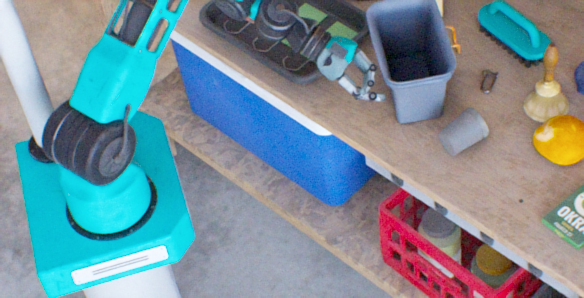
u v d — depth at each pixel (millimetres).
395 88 2136
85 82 1959
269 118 2753
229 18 2463
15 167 3408
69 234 2101
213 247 3166
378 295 3023
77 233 2101
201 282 3101
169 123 3053
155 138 2220
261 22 2150
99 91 1945
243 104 2807
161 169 2172
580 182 2119
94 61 1954
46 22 3771
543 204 2098
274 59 2378
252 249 3149
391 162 2189
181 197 2128
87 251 2074
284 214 2901
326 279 3068
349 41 2164
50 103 2145
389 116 2259
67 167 1982
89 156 1933
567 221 2056
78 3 3811
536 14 2387
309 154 2724
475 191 2130
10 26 1974
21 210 3309
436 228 2552
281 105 2660
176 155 3377
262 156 2927
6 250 3228
